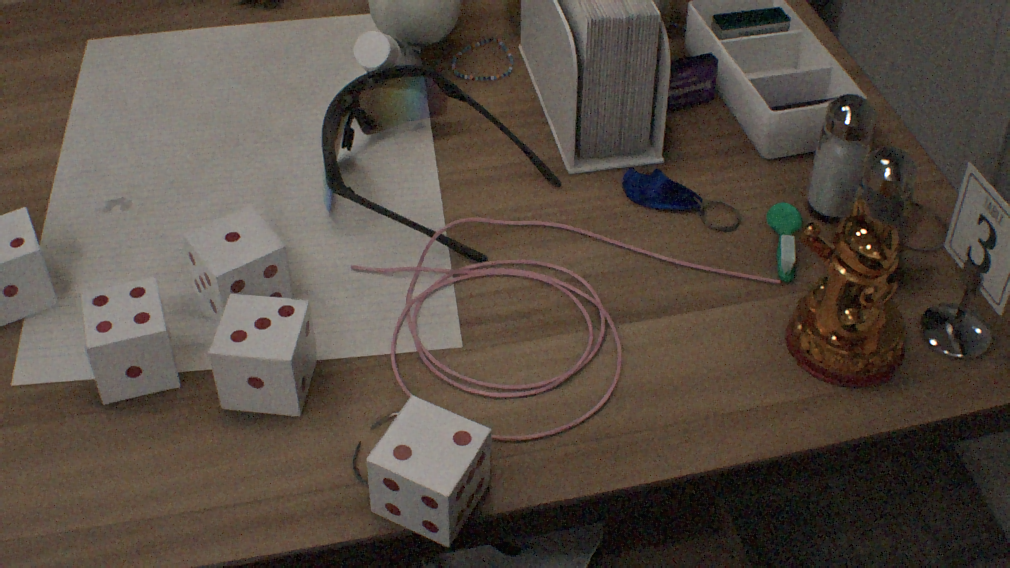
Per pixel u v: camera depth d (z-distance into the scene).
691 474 0.737
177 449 0.748
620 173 0.945
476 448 0.685
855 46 1.842
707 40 1.018
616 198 0.923
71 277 0.859
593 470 0.739
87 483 0.727
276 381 0.747
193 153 0.963
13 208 0.916
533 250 0.881
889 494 1.655
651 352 0.809
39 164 0.956
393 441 0.686
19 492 0.721
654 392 0.784
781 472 0.754
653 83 0.914
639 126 0.938
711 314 0.835
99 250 0.880
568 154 0.940
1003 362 0.801
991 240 0.758
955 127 1.600
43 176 0.945
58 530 0.701
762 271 0.866
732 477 0.745
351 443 0.753
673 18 1.110
